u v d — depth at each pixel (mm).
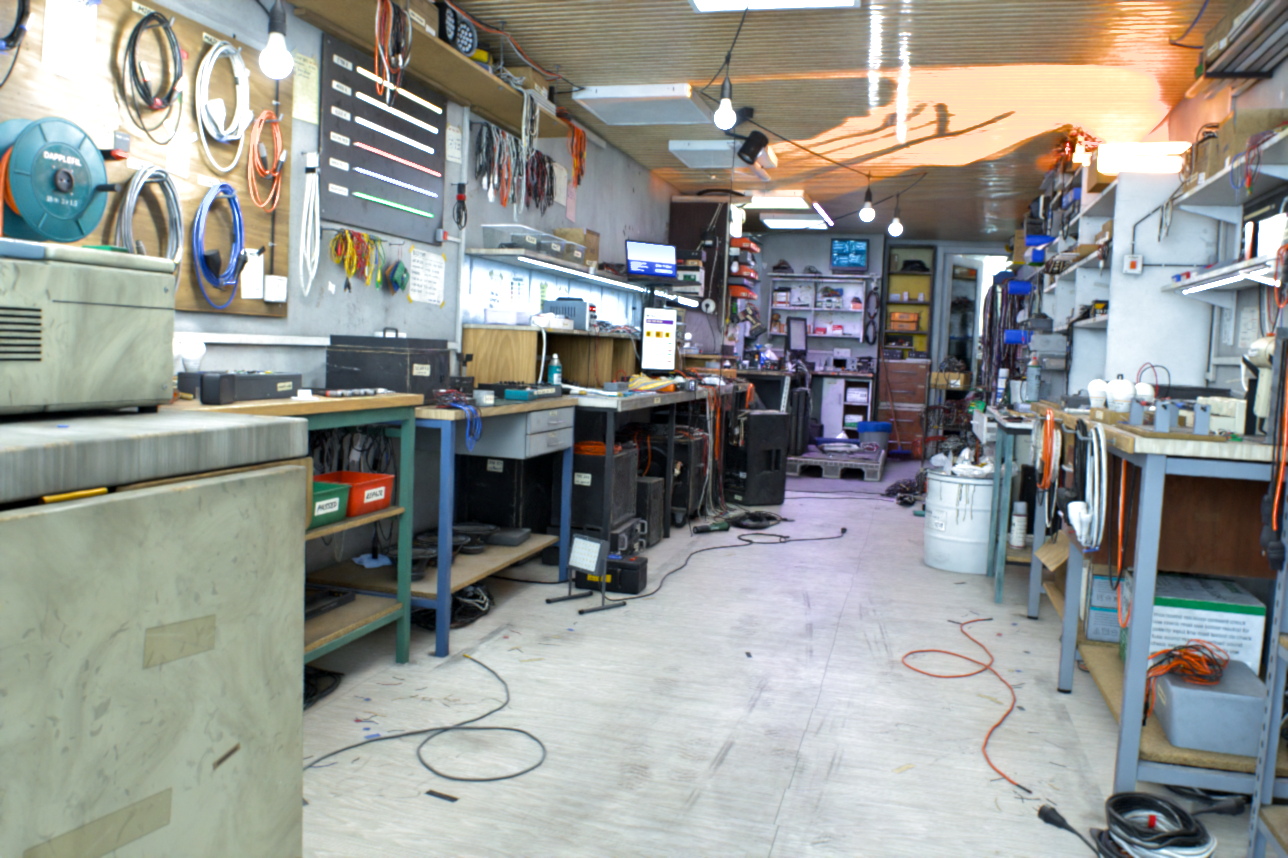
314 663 3101
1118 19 3655
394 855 1960
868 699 3003
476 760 2438
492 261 4772
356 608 3023
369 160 3654
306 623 2838
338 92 3431
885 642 3622
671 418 5427
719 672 3204
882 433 9621
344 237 3556
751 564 4881
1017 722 2849
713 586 4386
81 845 589
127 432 658
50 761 564
